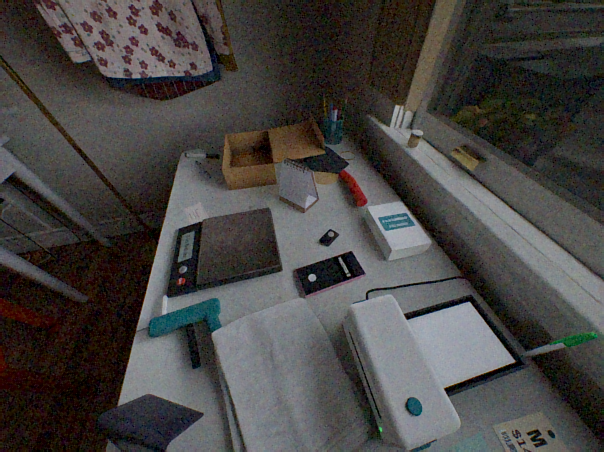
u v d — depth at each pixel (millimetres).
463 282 489
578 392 375
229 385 346
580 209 366
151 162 1257
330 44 1068
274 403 342
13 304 954
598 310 319
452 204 501
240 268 477
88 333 1112
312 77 1152
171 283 475
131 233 1556
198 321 426
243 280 495
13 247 1406
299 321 407
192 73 754
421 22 439
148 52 692
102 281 1306
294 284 488
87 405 922
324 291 474
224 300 464
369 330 331
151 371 380
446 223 587
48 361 1030
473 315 400
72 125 1040
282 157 683
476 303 408
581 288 345
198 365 373
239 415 328
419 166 581
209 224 565
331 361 371
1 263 895
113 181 1280
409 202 723
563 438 322
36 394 948
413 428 258
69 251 1454
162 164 1281
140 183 1330
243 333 395
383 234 525
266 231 548
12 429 873
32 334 1110
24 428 875
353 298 466
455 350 362
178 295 463
